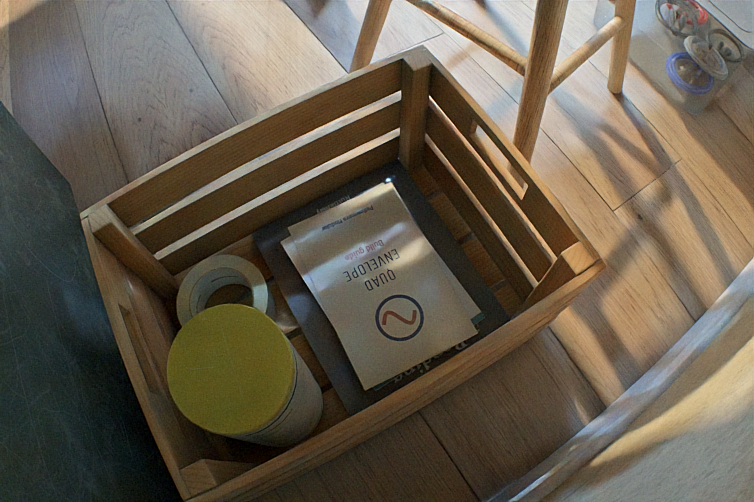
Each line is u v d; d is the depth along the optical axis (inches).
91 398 15.74
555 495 16.07
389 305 22.57
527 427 21.77
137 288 19.94
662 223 25.96
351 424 14.28
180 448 14.89
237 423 13.95
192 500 13.26
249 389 14.37
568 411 21.99
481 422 21.95
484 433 21.74
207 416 14.02
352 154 24.56
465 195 23.67
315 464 18.96
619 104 29.56
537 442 21.46
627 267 24.91
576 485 15.42
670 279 24.55
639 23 33.21
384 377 21.25
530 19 32.80
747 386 10.85
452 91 19.68
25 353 12.62
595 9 33.64
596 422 20.65
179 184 19.13
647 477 11.12
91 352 18.04
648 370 22.55
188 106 29.76
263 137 19.72
